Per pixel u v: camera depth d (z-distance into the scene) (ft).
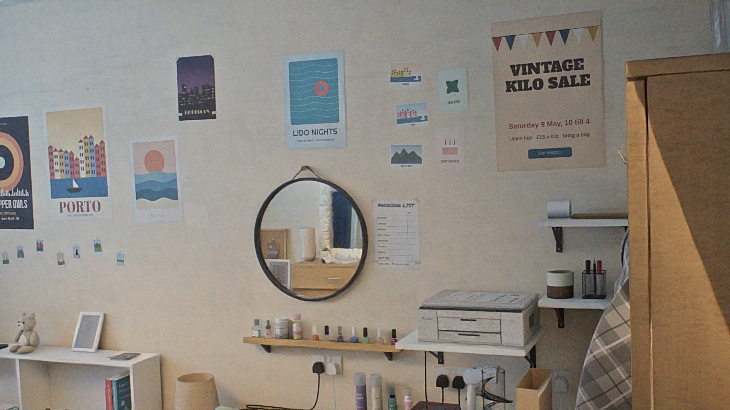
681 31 9.358
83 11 12.791
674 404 2.463
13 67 13.452
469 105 10.414
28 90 13.356
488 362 10.547
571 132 9.925
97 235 12.986
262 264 11.692
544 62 9.997
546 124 10.039
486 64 10.290
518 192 10.239
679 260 2.429
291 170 11.508
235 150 11.854
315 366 11.434
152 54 12.323
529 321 9.460
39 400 13.290
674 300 2.443
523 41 10.081
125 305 12.857
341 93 11.112
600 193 9.841
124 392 12.276
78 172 13.049
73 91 12.981
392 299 11.025
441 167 10.613
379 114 10.916
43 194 13.380
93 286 13.091
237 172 11.866
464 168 10.490
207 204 12.111
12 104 13.516
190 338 12.401
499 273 10.408
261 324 11.879
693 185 2.400
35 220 13.488
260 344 11.654
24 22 13.290
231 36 11.749
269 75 11.544
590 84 9.797
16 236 13.682
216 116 11.944
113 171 12.771
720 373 2.405
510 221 10.305
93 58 12.776
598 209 9.863
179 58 12.124
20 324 13.000
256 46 11.596
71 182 13.121
